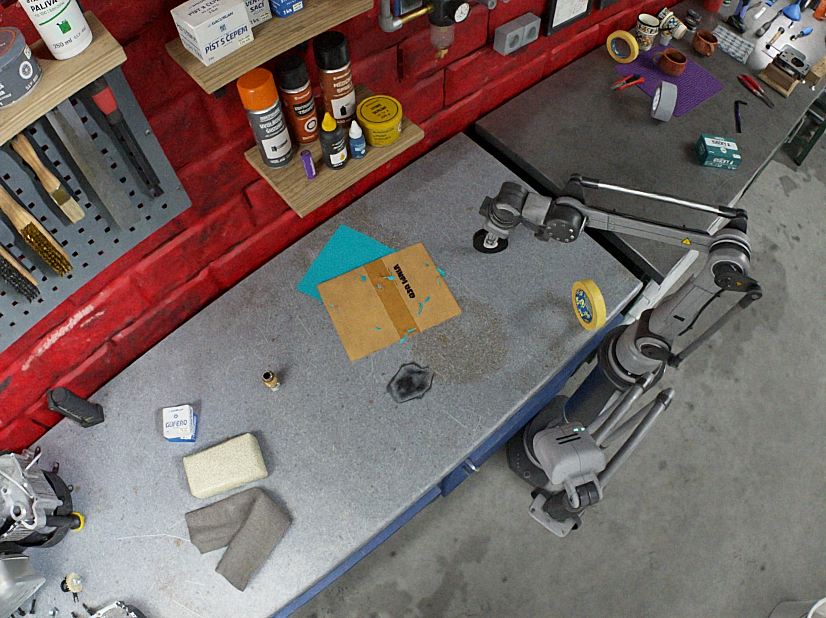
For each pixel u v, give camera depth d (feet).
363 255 4.349
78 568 3.219
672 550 5.824
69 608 3.077
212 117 3.071
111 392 3.846
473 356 3.945
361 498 3.496
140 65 2.440
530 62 5.065
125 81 2.365
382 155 3.327
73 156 2.321
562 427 1.976
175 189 3.125
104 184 2.574
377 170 4.641
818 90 5.444
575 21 4.859
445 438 3.675
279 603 3.173
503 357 3.936
